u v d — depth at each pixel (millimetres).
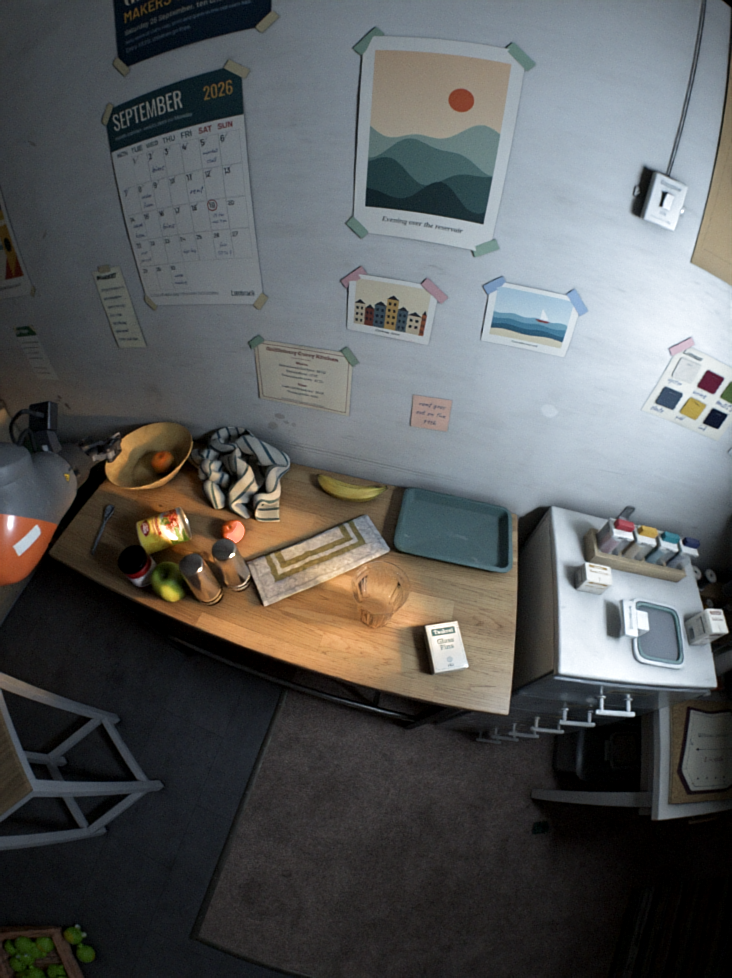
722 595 689
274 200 459
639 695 514
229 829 938
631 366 484
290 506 822
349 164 396
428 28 225
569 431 619
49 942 405
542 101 261
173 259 568
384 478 867
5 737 495
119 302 668
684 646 504
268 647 606
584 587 589
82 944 458
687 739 528
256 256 537
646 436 561
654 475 613
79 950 429
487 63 244
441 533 776
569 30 174
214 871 818
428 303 530
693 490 598
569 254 402
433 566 726
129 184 457
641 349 457
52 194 475
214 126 372
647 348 451
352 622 644
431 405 676
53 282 655
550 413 606
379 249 486
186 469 893
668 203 277
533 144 309
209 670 1356
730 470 525
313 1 212
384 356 628
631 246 356
